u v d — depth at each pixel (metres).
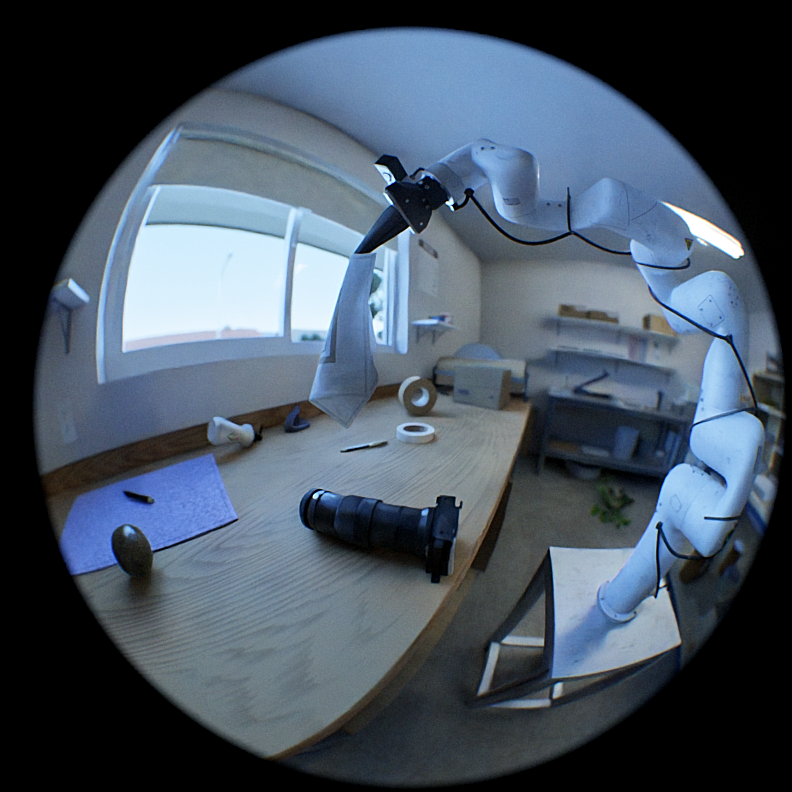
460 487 0.414
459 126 0.506
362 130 0.545
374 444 0.593
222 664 0.057
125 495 0.183
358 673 0.099
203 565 0.163
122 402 0.259
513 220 0.258
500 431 0.732
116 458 0.227
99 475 0.160
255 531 0.256
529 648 0.509
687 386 1.147
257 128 0.241
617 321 1.550
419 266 1.353
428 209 0.271
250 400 0.646
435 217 1.421
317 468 0.466
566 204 0.201
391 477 0.449
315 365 0.859
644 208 0.090
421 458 0.538
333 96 0.261
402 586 0.206
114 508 0.135
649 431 1.638
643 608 0.148
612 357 1.661
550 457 2.415
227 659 0.065
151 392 0.346
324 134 0.479
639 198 0.086
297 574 0.203
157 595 0.078
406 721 0.241
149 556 0.105
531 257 2.045
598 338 1.882
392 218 0.259
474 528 0.302
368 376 0.338
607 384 1.916
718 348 0.084
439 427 0.768
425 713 0.279
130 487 0.212
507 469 0.477
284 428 0.655
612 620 0.168
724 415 0.079
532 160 0.136
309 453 0.535
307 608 0.161
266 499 0.335
